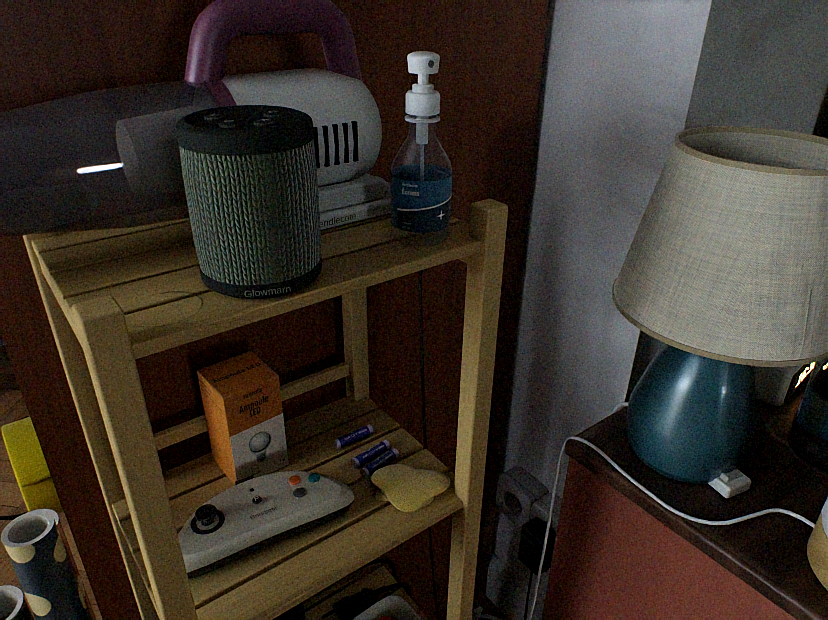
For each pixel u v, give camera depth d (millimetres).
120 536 582
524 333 898
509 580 1099
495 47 673
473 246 445
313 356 690
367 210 472
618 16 643
